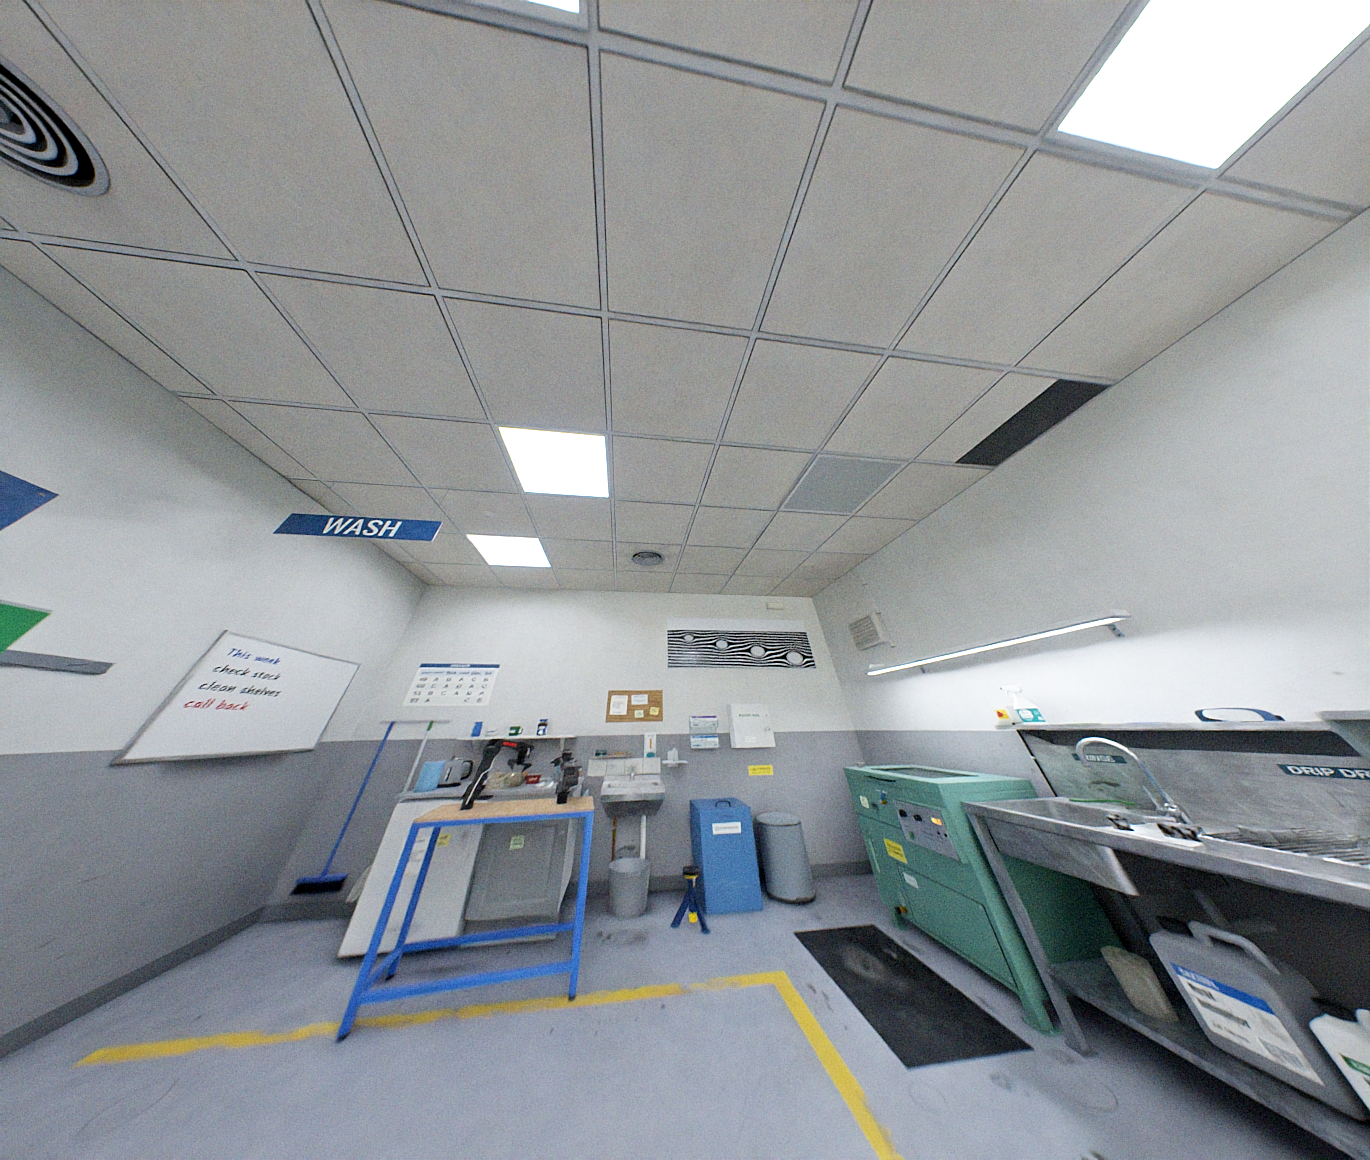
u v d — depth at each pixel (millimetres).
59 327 1260
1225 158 961
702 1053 1201
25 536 1216
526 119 882
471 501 2337
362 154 931
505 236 1090
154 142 906
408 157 937
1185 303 1298
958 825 1617
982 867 1528
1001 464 2094
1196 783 1311
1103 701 1588
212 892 1851
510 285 1210
